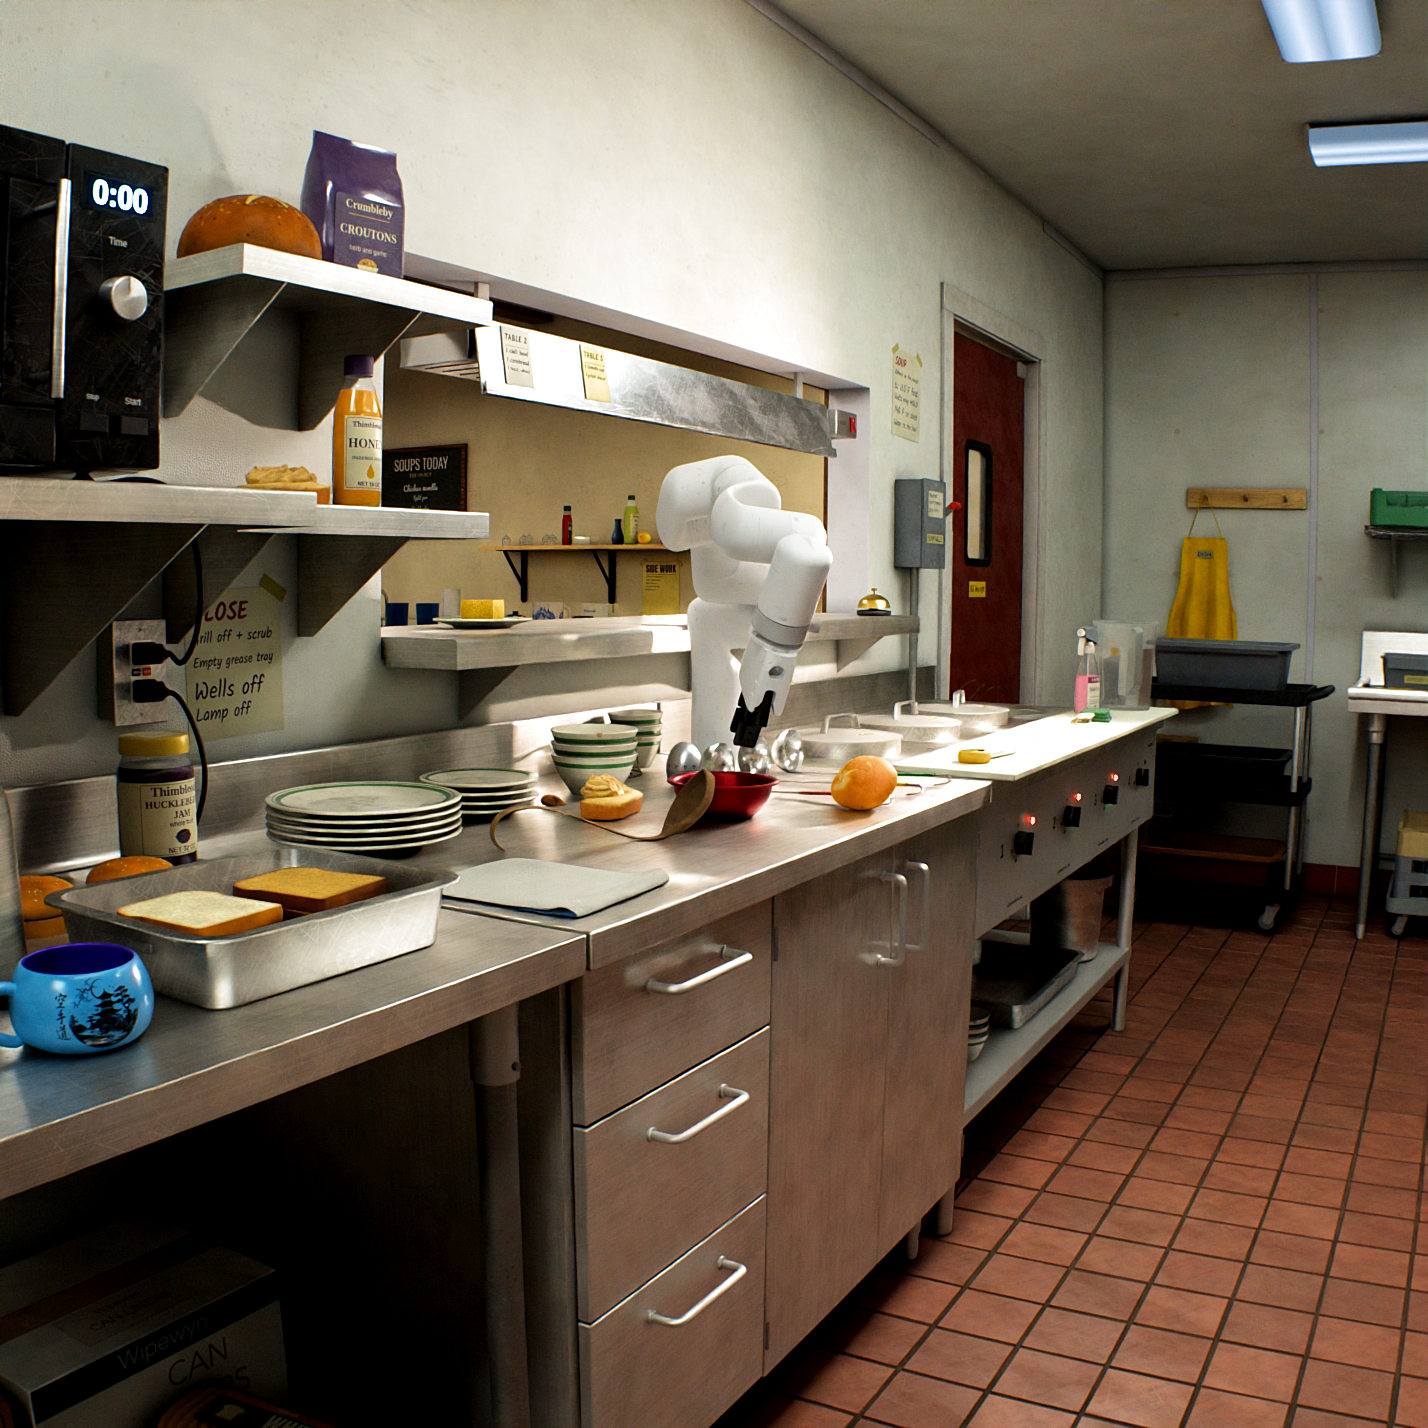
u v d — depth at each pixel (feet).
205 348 5.269
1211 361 17.779
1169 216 15.262
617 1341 4.749
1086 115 11.942
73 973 3.263
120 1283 4.578
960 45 10.409
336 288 5.085
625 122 8.191
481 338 7.030
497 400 23.800
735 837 6.023
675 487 6.609
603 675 8.418
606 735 6.960
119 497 3.691
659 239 8.626
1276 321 17.280
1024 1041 9.659
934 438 12.975
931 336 12.795
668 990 4.757
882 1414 6.329
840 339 11.052
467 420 24.171
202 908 3.748
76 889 3.819
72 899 3.789
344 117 6.150
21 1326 4.211
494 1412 4.415
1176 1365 6.659
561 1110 4.502
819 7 9.745
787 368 10.621
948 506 12.532
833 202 10.810
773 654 5.943
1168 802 17.513
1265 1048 11.658
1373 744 15.037
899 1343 7.009
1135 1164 9.311
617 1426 4.778
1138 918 16.500
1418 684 15.479
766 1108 5.676
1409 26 9.201
